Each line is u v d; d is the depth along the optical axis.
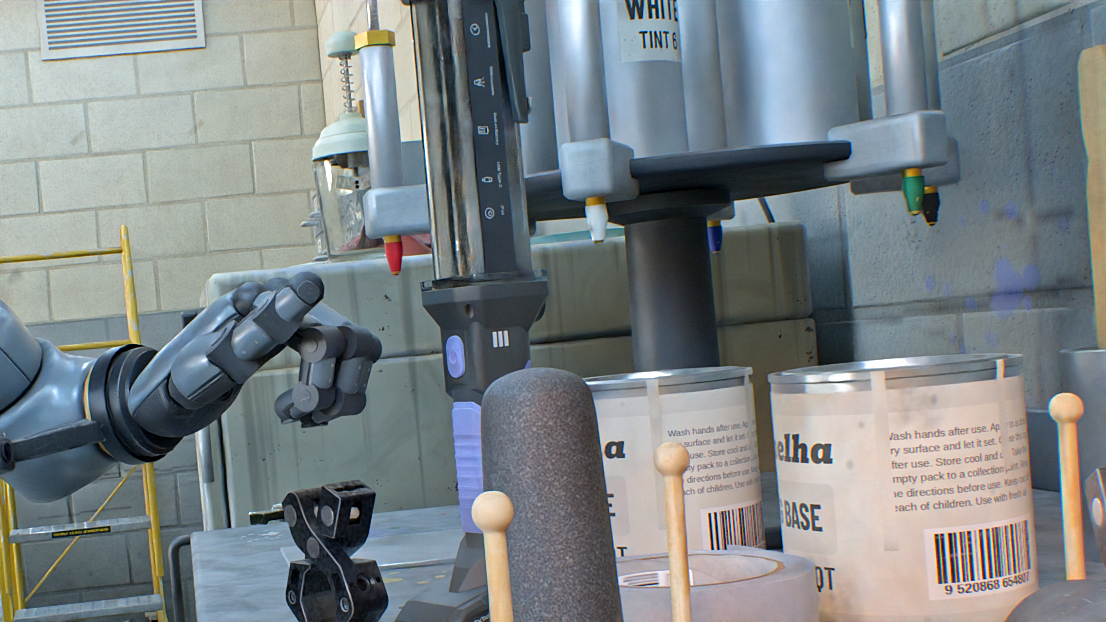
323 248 3.377
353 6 4.745
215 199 5.781
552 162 1.093
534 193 1.016
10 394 0.827
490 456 0.539
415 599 0.767
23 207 5.730
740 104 1.015
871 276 1.428
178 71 5.756
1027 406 1.188
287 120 5.789
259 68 5.775
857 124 0.975
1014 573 0.657
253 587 1.030
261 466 1.443
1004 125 1.181
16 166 5.724
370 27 1.110
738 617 0.601
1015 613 0.512
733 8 1.011
